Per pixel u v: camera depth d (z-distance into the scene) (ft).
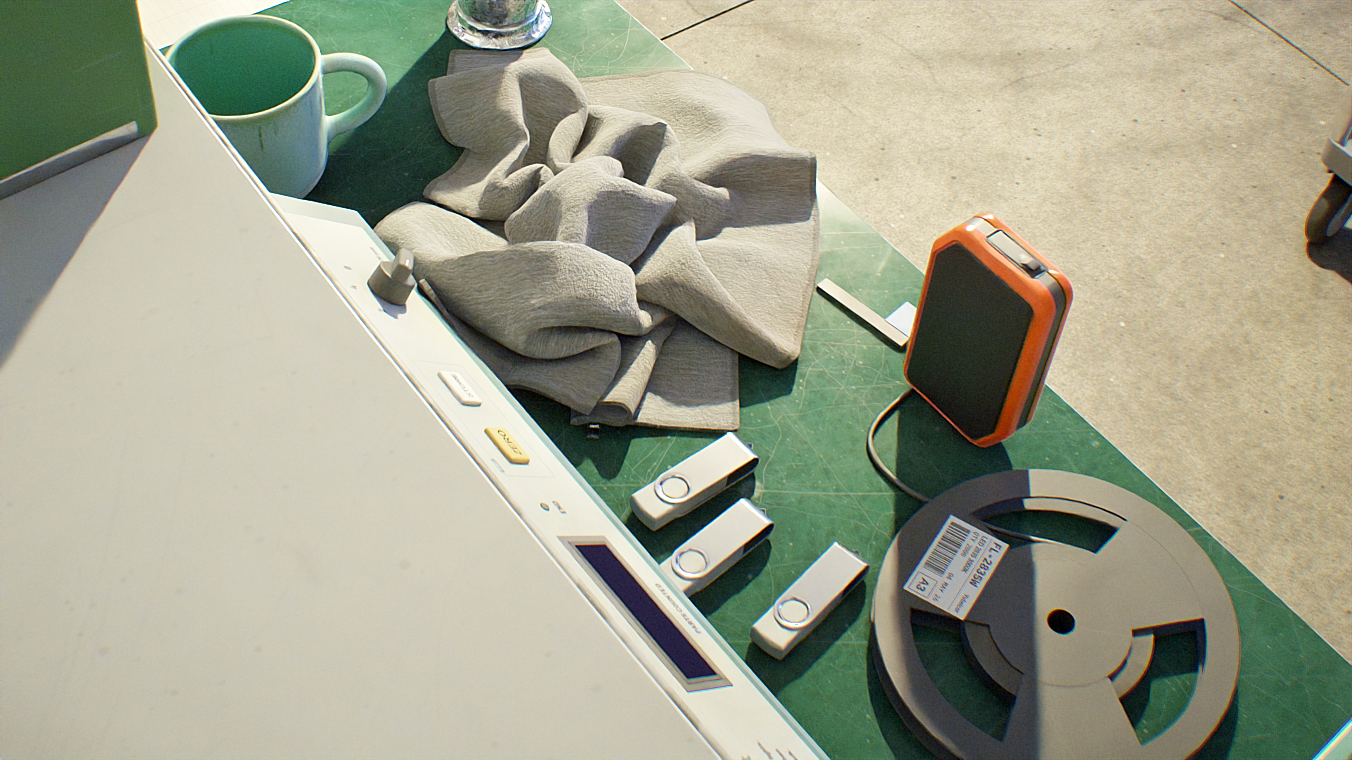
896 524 2.579
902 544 2.501
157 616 0.740
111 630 0.733
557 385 2.710
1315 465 5.865
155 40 3.424
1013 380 2.511
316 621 0.742
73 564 0.759
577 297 2.707
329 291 0.892
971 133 7.203
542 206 2.880
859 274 2.977
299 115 2.924
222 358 0.856
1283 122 7.307
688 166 3.116
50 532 0.772
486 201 3.008
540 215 2.882
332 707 0.710
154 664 0.721
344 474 0.804
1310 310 6.447
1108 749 2.232
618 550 2.372
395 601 0.752
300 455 0.812
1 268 0.898
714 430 2.710
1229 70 7.573
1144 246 6.709
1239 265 6.633
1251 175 7.039
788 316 2.883
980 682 2.366
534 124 3.157
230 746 0.693
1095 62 7.587
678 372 2.793
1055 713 2.279
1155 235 6.757
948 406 2.685
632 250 2.852
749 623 2.445
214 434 0.820
